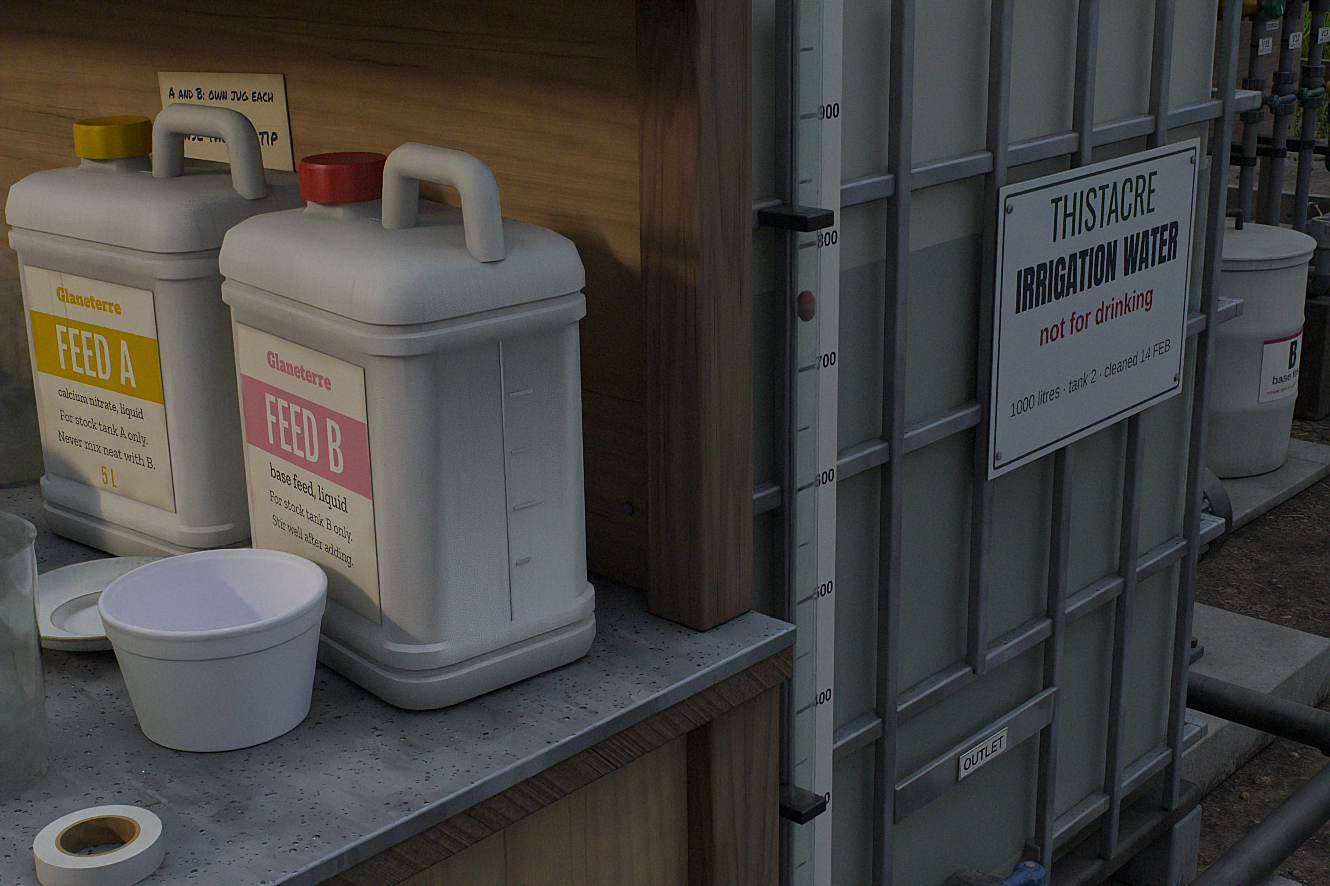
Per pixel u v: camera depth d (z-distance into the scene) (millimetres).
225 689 871
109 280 1066
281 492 972
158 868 787
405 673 918
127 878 772
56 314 1110
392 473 886
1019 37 1540
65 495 1152
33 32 1398
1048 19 1568
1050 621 1749
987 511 1607
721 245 960
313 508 948
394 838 822
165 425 1067
